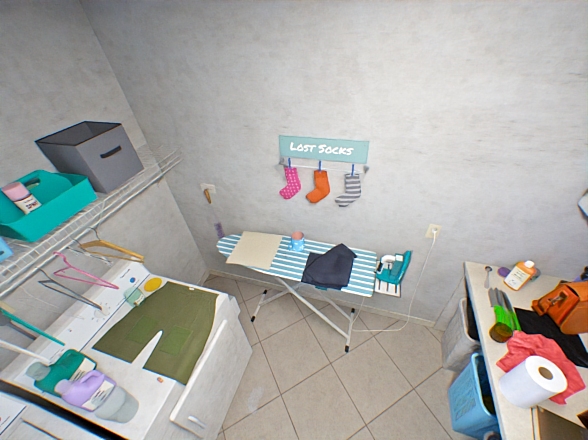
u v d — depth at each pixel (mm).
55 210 1124
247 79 1322
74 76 1349
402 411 1800
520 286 1435
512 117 1088
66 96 1329
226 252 1882
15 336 1276
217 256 2572
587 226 1289
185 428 1312
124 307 1539
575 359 1188
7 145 1145
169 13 1228
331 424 1769
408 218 1583
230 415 1843
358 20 1032
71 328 1312
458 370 1926
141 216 1879
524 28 908
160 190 2012
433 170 1339
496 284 1511
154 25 1286
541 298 1310
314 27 1091
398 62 1083
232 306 1670
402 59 1072
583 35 877
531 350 1226
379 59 1096
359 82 1176
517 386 1022
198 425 1413
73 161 1230
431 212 1506
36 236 1074
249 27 1165
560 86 979
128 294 1576
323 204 1714
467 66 1023
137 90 1569
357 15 1023
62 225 1400
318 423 1777
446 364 1937
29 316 1319
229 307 1631
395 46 1051
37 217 1063
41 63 1214
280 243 1919
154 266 2070
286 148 1503
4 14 1077
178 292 1591
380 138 1314
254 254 1845
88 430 1149
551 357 1184
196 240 2494
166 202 2090
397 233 1686
